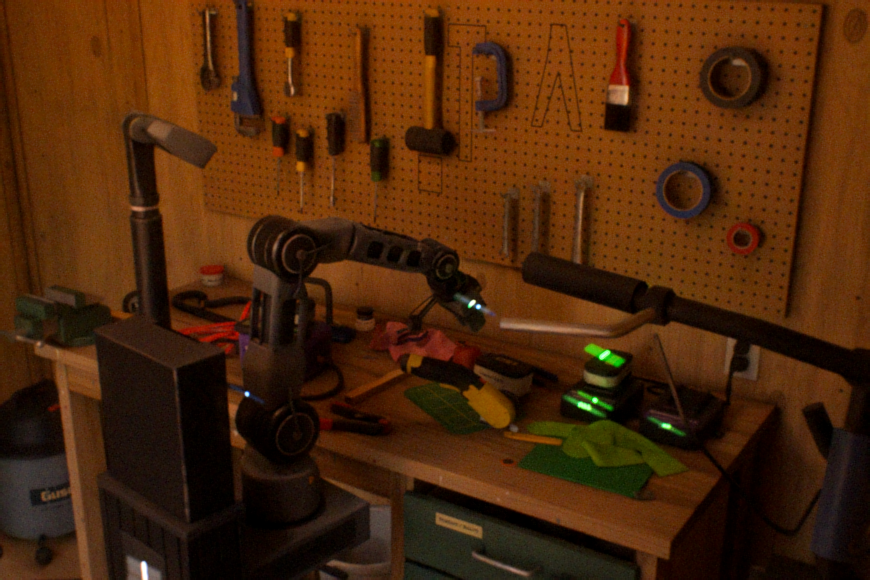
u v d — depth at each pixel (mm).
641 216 2195
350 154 2567
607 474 1882
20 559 3195
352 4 2440
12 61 3215
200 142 1617
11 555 3216
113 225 3172
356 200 2597
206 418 1546
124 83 2973
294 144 2656
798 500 2213
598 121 2187
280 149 2629
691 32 2030
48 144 3232
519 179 2329
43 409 3152
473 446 1992
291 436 1764
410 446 1991
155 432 1567
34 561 3186
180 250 3041
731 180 2069
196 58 2756
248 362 1754
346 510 1853
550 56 2205
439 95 2381
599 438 1995
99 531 2695
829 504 864
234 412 2171
